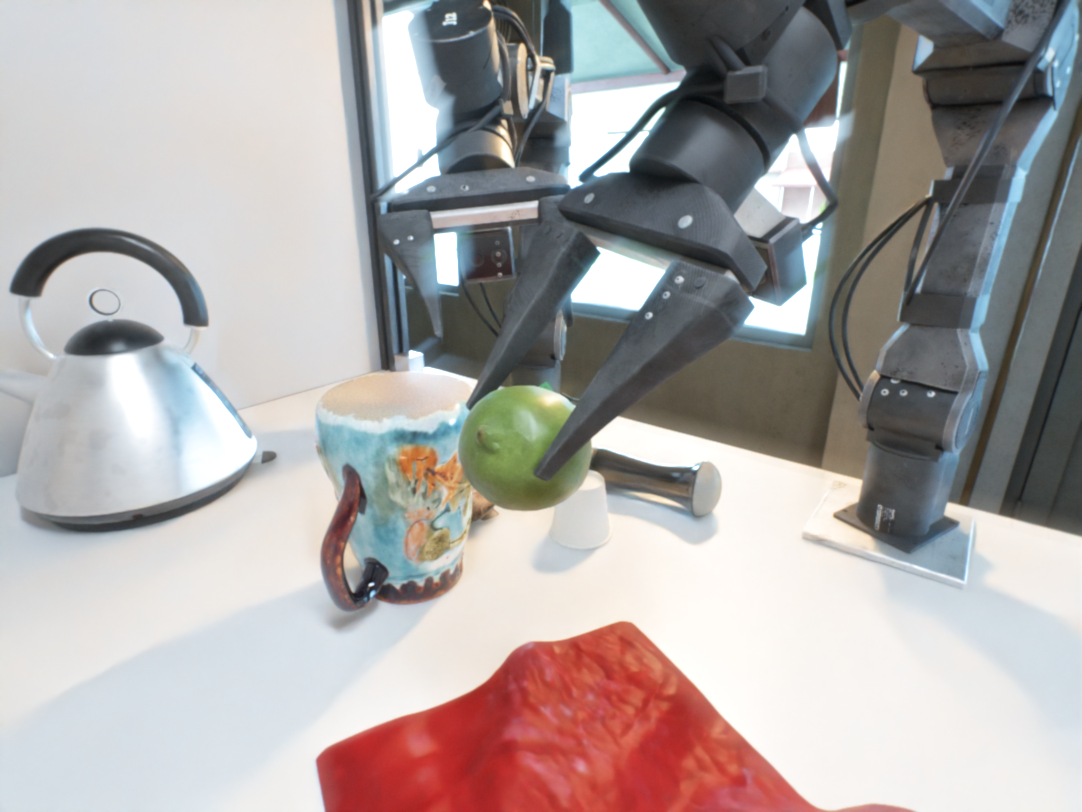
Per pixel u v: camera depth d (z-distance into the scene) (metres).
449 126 0.411
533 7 2.220
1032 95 0.420
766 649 0.430
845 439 1.657
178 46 0.733
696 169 0.238
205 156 0.785
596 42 4.655
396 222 0.367
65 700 0.384
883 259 1.480
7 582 0.499
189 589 0.493
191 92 0.755
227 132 0.800
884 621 0.458
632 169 0.267
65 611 0.465
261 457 0.737
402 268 0.358
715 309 0.211
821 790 0.328
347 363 1.035
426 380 0.485
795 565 0.527
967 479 1.751
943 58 0.413
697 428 2.332
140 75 0.708
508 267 0.472
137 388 0.570
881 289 1.501
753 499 0.640
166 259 0.589
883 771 0.339
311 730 0.364
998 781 0.332
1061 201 1.456
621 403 0.234
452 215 0.382
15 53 0.616
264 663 0.416
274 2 0.812
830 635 0.444
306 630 0.448
